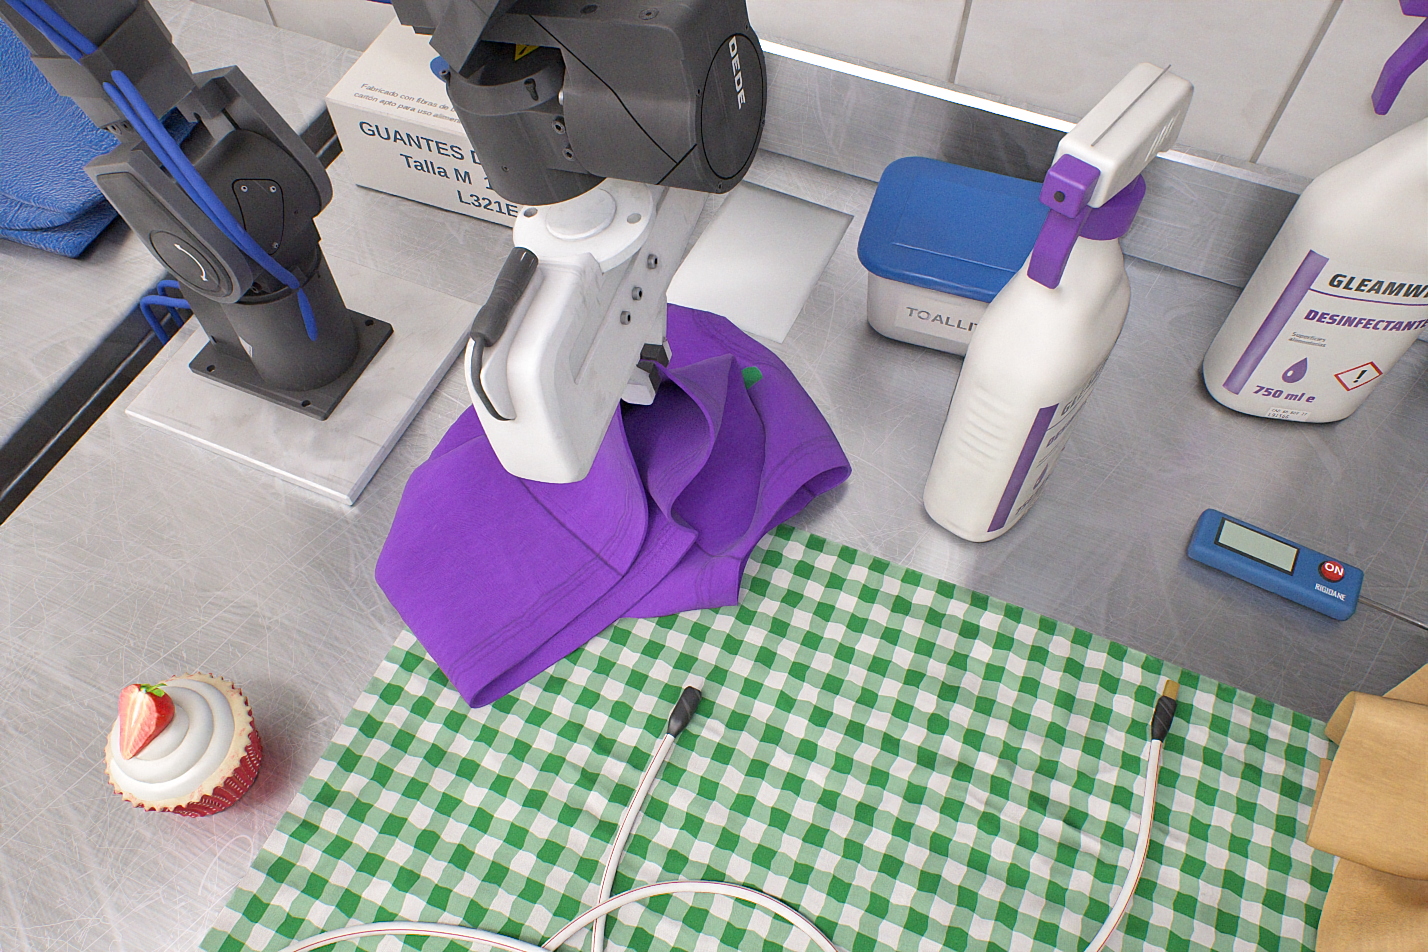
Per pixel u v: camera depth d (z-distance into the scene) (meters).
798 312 0.719
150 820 0.538
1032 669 0.582
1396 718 0.478
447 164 0.730
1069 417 0.545
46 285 0.730
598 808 0.541
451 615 0.577
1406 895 0.505
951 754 0.557
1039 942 0.508
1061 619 0.599
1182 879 0.524
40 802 0.543
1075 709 0.570
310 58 0.861
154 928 0.511
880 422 0.671
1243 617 0.600
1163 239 0.722
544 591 0.592
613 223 0.459
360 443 0.649
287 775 0.551
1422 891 0.511
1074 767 0.553
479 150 0.414
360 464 0.641
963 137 0.722
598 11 0.348
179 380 0.674
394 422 0.657
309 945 0.502
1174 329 0.712
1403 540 0.626
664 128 0.362
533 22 0.357
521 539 0.610
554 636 0.584
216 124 0.582
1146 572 0.615
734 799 0.544
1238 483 0.647
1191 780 0.550
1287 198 0.662
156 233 0.550
